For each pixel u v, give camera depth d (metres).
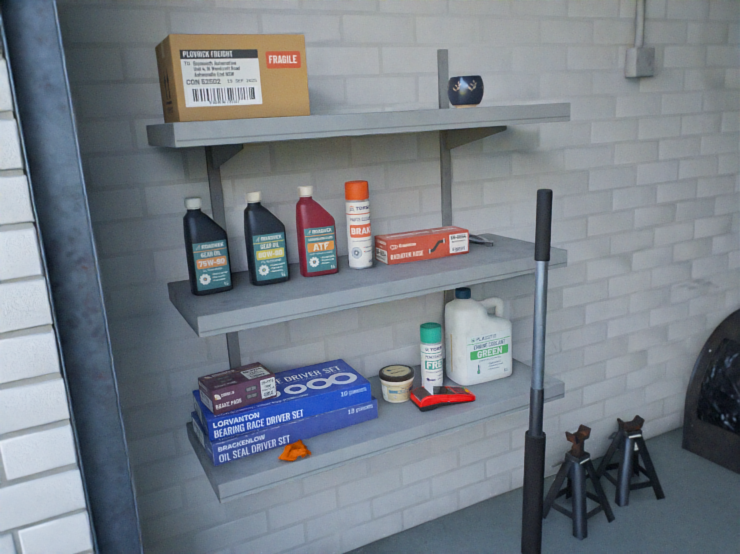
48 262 1.111
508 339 1.970
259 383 1.635
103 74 1.563
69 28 1.513
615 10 2.251
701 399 2.586
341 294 1.533
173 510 1.865
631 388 2.681
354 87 1.865
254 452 1.610
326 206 1.897
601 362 2.569
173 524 1.872
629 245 2.511
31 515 1.104
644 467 2.582
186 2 1.617
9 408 1.057
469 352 1.921
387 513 2.224
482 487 2.403
